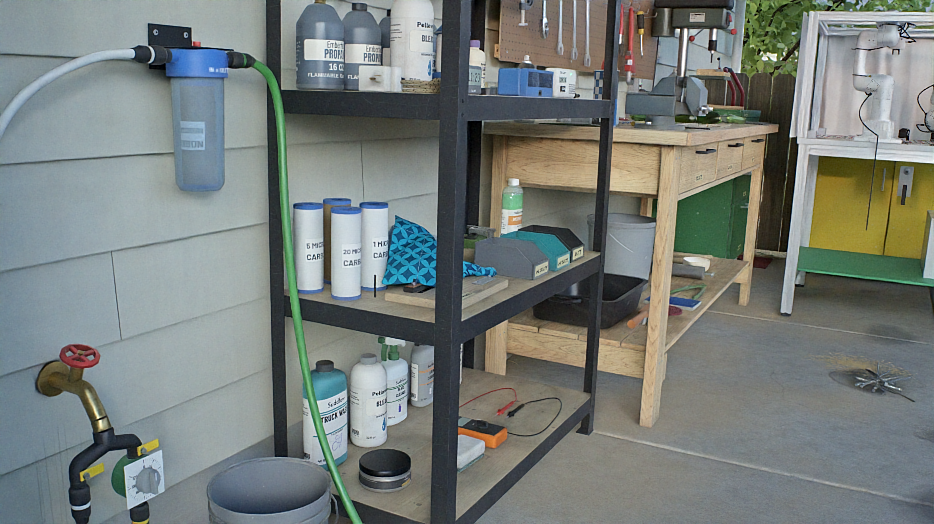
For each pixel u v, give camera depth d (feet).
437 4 7.272
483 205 8.642
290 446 6.317
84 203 4.312
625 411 8.359
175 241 4.944
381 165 6.829
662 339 7.886
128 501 4.206
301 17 5.239
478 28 7.688
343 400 6.020
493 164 8.281
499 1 8.378
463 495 5.688
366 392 6.299
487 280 5.873
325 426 5.877
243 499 5.271
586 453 7.333
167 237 4.838
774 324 11.862
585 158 7.883
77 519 3.982
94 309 4.448
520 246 6.577
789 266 12.186
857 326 11.879
